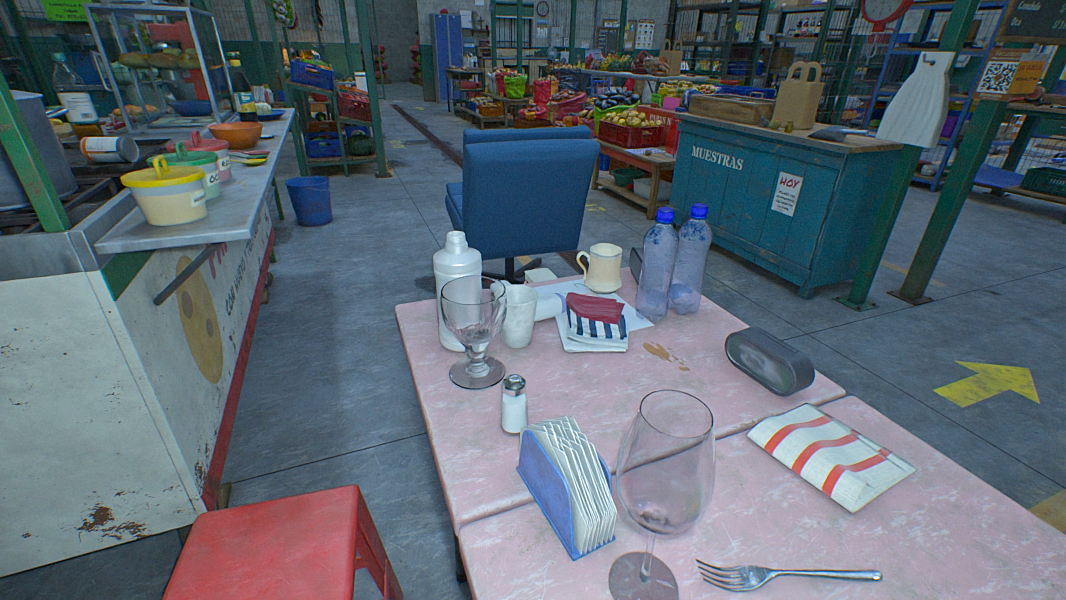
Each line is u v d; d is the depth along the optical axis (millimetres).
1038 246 3387
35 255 746
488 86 8835
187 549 787
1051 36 2057
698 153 3140
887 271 2948
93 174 1332
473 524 538
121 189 1490
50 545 957
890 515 558
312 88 4349
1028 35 1997
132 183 801
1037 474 1535
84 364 839
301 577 749
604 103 4956
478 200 1961
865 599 472
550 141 1941
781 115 2697
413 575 1205
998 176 4445
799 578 489
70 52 3780
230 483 1426
